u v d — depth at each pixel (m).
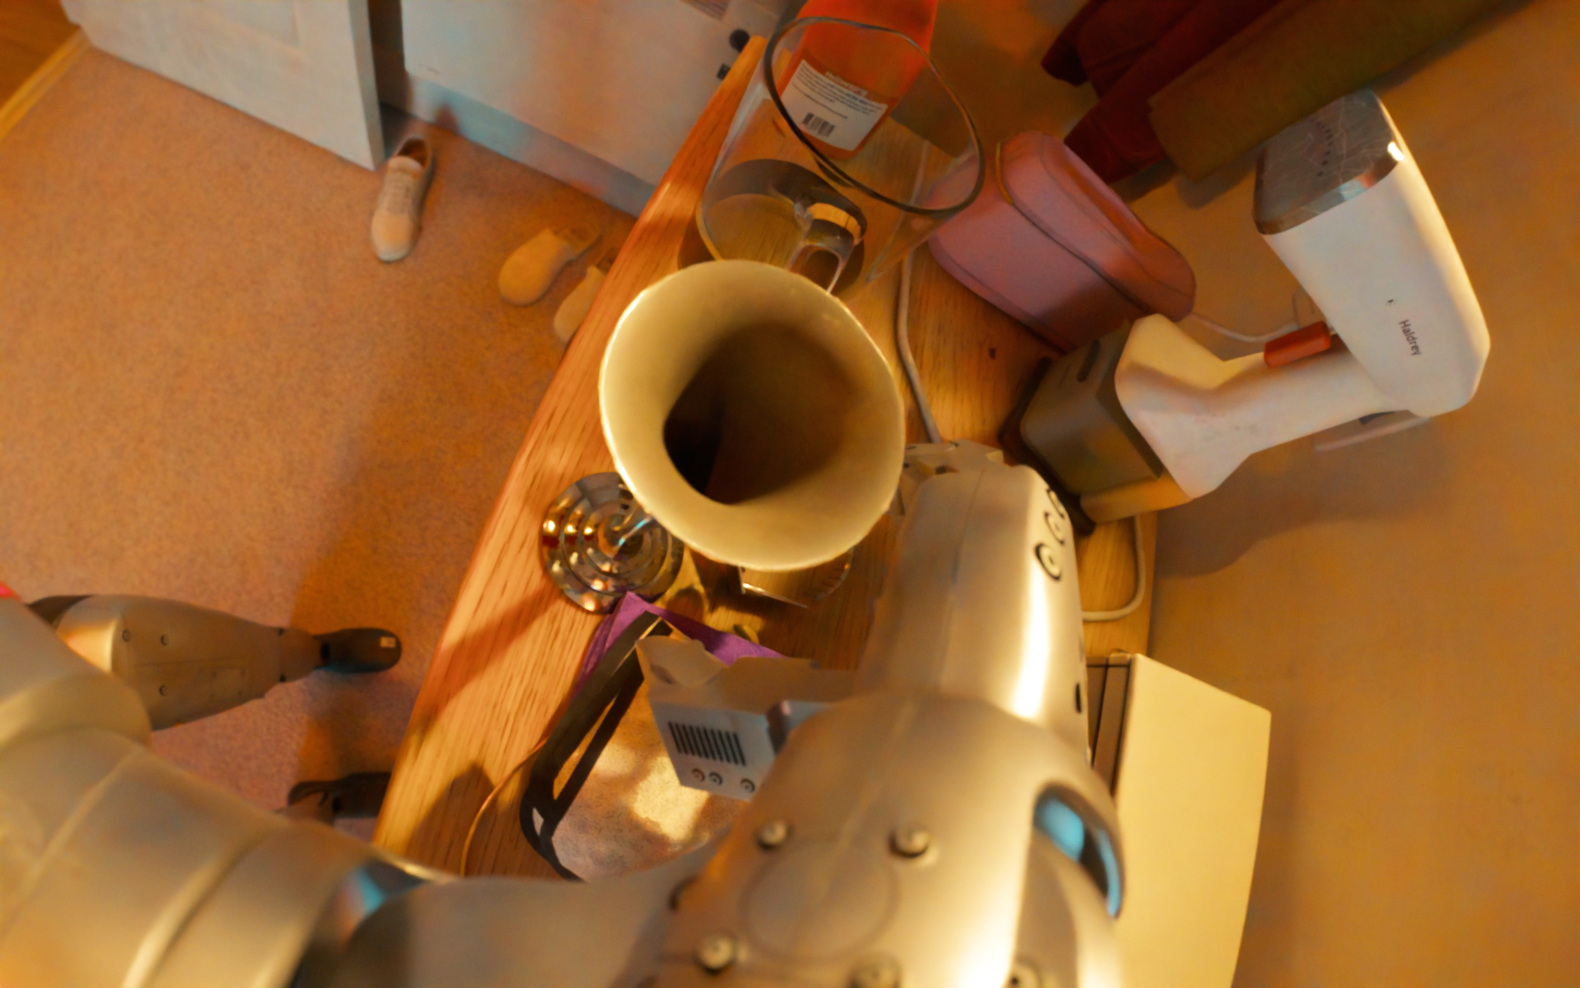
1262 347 0.444
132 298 0.760
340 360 0.934
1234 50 0.446
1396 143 0.155
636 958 0.056
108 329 0.733
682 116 0.902
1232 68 0.440
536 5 0.742
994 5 0.689
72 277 0.702
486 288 1.081
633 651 0.247
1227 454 0.309
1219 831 0.261
